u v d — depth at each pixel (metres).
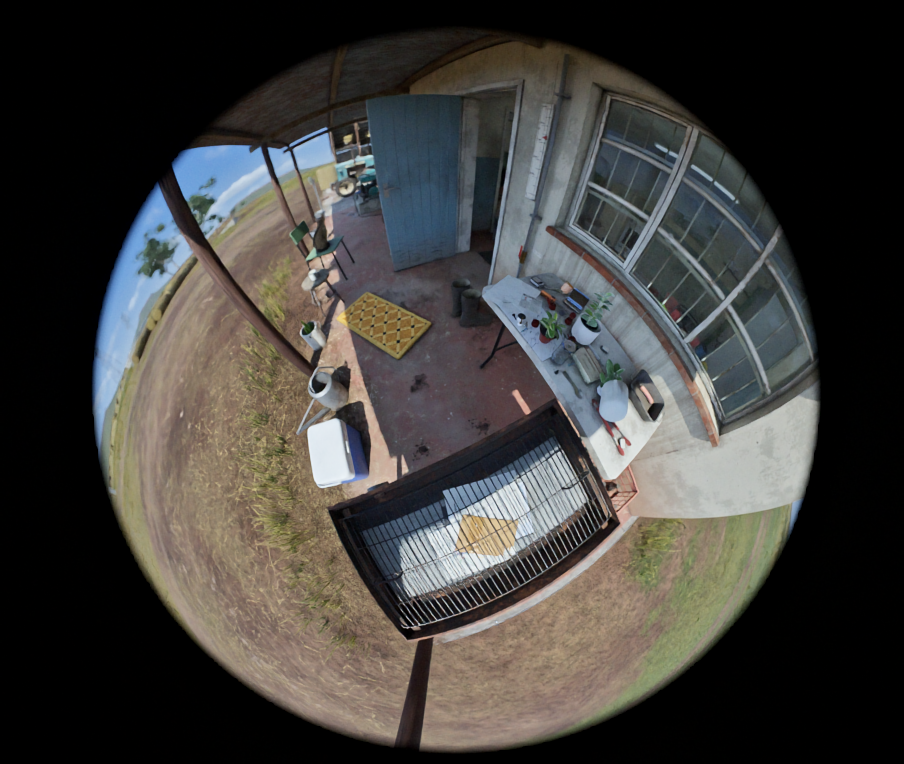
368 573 0.473
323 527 1.117
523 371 1.657
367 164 3.559
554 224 0.927
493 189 1.935
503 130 1.087
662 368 0.723
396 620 0.396
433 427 1.461
